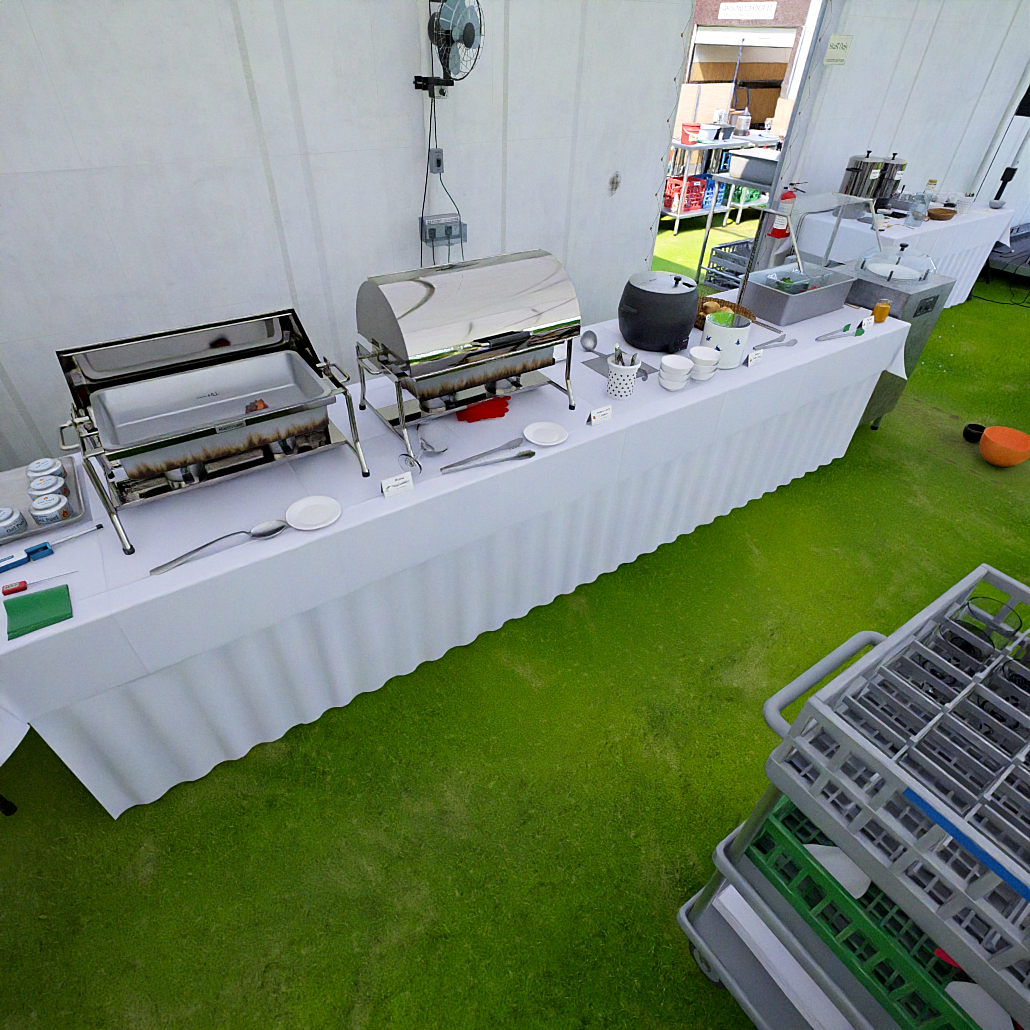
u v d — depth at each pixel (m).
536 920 1.551
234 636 1.568
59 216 2.277
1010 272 6.127
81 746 1.515
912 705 1.005
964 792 0.774
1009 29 4.978
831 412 2.933
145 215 2.425
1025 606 2.468
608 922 1.552
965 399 3.900
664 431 2.166
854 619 2.385
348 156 2.721
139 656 1.439
